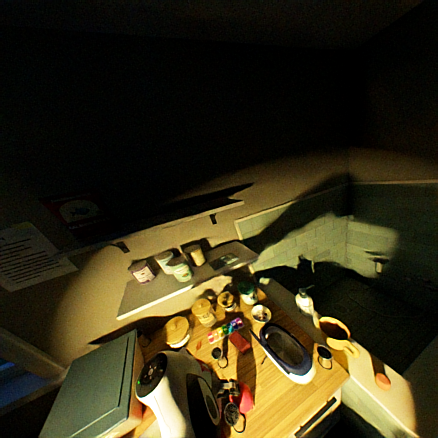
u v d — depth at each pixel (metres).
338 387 0.475
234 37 0.542
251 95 0.642
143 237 0.639
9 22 0.366
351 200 1.093
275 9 0.475
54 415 0.441
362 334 0.969
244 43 0.577
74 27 0.405
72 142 0.474
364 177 0.971
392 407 0.434
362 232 1.132
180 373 0.287
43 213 0.495
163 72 0.510
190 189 0.657
